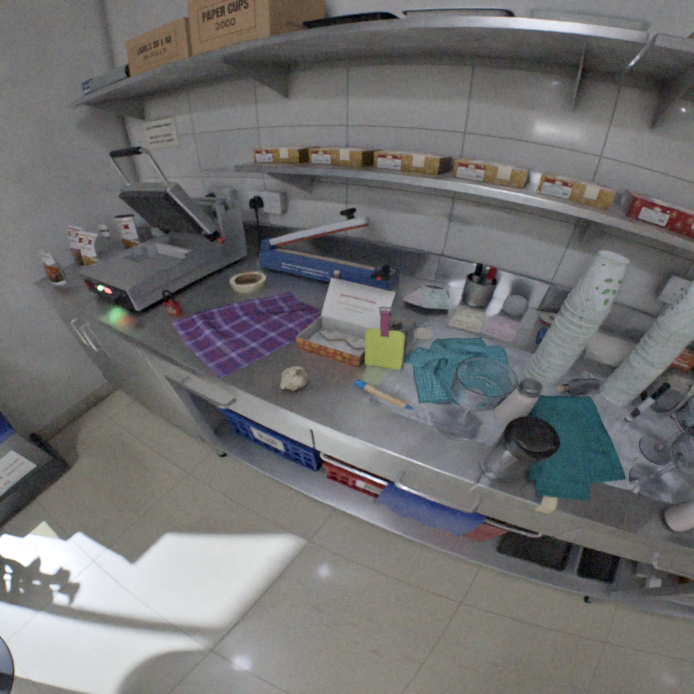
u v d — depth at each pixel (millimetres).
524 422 432
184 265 907
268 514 1199
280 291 931
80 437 1439
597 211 477
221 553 1055
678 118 383
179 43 518
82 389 1508
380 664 725
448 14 341
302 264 959
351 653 761
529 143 589
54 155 908
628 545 436
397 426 572
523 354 720
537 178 639
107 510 1150
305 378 634
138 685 595
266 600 916
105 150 1066
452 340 750
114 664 642
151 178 1230
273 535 1128
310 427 605
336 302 745
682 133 400
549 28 266
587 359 706
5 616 685
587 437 526
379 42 444
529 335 778
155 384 1051
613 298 463
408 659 735
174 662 687
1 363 1089
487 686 625
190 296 919
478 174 578
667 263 603
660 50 225
